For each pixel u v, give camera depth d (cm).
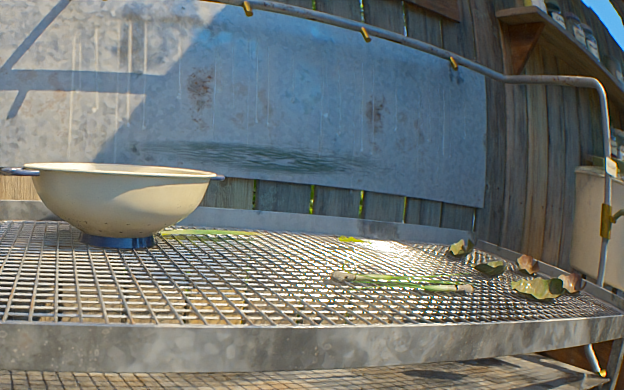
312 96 94.4
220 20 90.9
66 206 68.2
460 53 91.1
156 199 64.9
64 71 93.6
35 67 93.4
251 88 94.3
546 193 99.2
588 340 42.1
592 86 49.7
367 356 41.2
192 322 106.8
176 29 91.5
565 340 41.8
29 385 63.7
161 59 93.1
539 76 68.0
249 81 93.9
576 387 46.9
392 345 41.1
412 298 51.2
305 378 66.7
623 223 55.6
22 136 96.6
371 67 92.4
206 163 98.0
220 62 93.1
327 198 100.5
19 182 99.7
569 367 57.7
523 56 83.5
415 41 80.7
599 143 93.8
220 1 80.7
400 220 101.6
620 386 50.3
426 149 96.6
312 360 41.2
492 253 90.2
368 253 80.2
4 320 41.7
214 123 96.1
